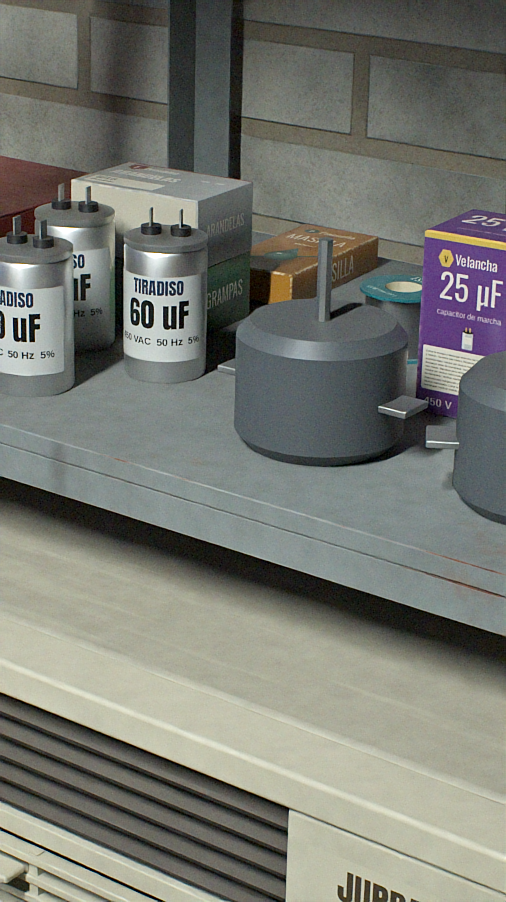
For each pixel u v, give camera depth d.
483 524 0.958
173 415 1.096
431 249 1.076
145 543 1.136
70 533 1.147
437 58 1.380
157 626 1.033
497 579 0.906
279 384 1.009
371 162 1.438
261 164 1.499
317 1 1.427
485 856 0.838
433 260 1.078
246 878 0.940
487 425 0.941
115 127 1.576
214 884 0.957
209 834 0.950
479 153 1.382
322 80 1.444
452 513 0.970
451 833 0.848
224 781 0.920
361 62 1.419
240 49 1.480
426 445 0.971
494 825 0.855
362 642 1.021
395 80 1.406
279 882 0.934
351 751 0.913
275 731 0.930
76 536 1.143
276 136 1.483
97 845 1.001
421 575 0.932
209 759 0.922
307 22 1.437
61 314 1.108
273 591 1.078
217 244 1.223
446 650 1.015
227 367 1.073
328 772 0.895
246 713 0.946
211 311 1.235
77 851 1.004
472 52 1.362
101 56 1.563
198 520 1.008
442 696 0.967
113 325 1.211
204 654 1.004
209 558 1.118
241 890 0.951
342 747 0.917
